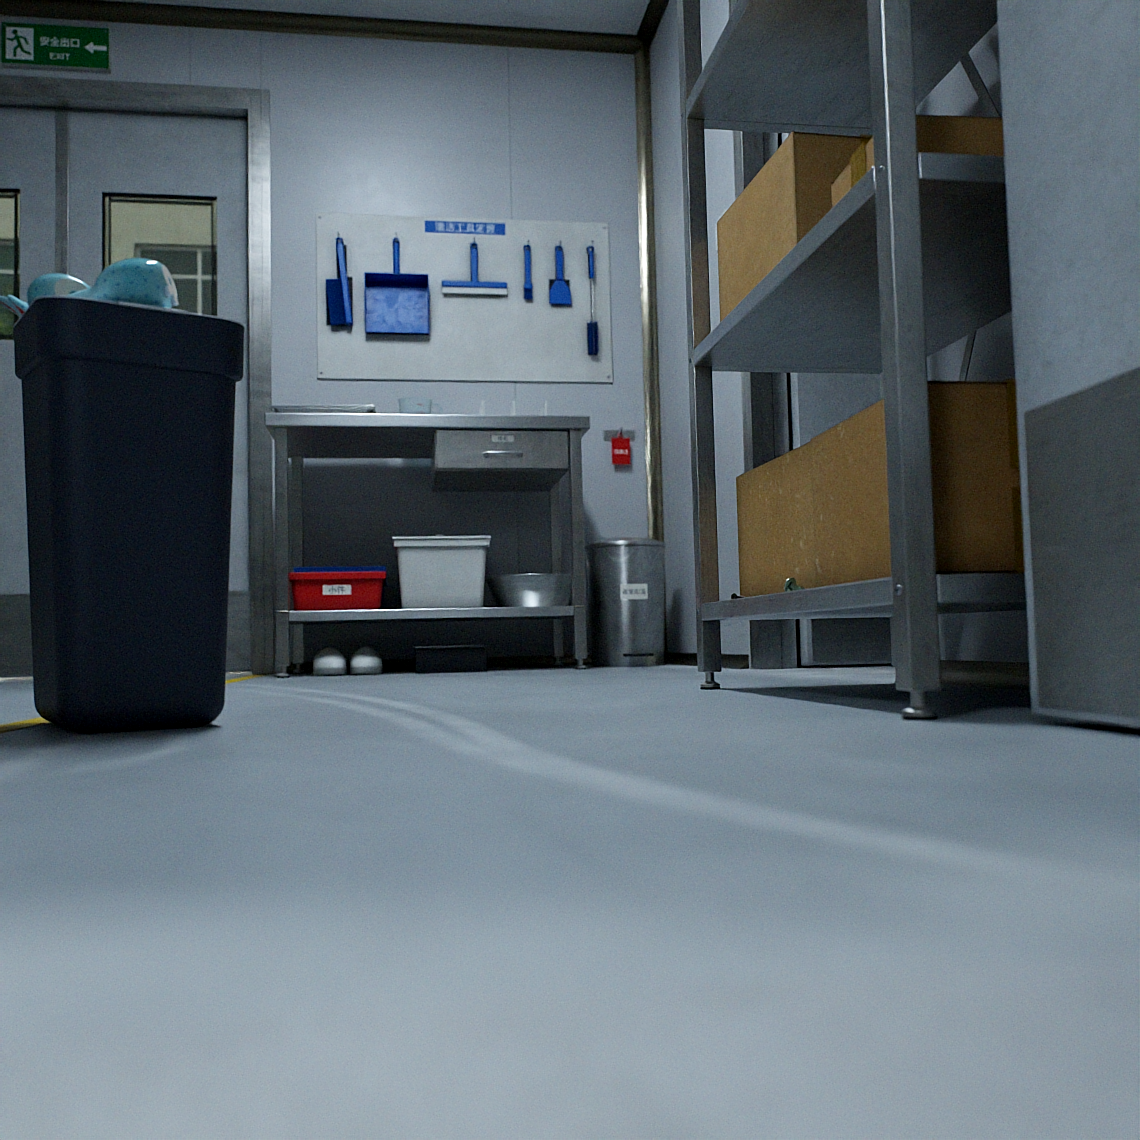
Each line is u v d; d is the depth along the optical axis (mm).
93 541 1155
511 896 375
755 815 532
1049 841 449
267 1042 241
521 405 3940
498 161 3985
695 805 569
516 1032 244
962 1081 212
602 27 3993
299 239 3854
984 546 1166
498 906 361
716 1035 239
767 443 2922
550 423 3320
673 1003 261
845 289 1474
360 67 3927
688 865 419
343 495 3822
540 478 3515
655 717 1214
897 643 1111
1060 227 958
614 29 4008
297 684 2581
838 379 2924
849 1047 230
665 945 310
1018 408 1032
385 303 3857
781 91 1809
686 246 1902
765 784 643
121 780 739
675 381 3742
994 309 1582
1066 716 961
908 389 1104
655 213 3997
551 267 3980
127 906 373
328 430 3280
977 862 412
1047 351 982
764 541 1711
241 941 325
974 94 1780
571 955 303
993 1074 215
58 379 1155
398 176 3924
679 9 1926
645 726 1092
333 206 3881
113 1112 207
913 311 1110
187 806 609
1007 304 1559
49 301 1151
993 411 1177
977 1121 194
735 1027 244
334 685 2456
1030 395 1011
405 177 3927
